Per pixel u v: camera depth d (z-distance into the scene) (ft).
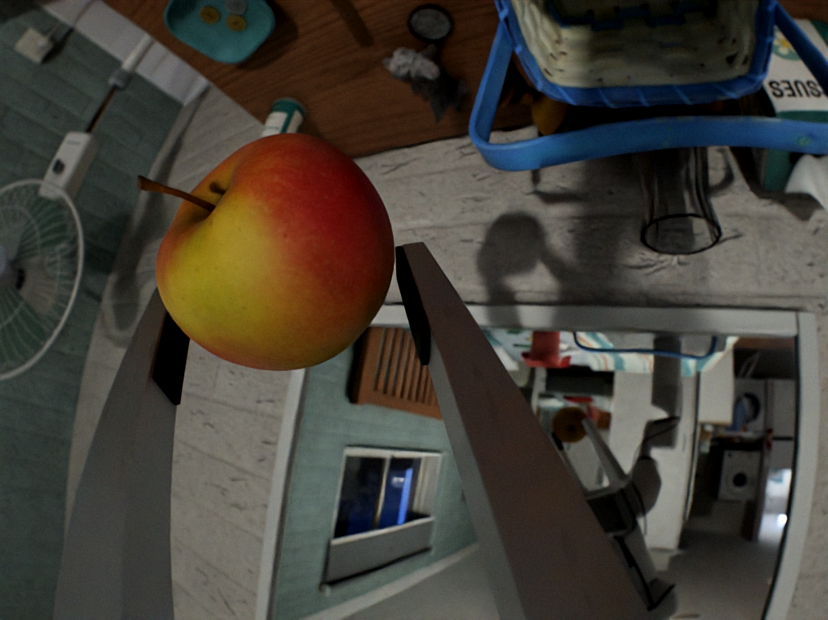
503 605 0.200
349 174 0.274
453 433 0.273
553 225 1.363
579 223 1.317
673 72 0.746
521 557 0.184
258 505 1.645
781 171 0.799
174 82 3.771
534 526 0.196
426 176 1.707
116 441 0.225
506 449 0.228
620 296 1.186
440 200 1.633
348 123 1.651
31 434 2.675
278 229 0.236
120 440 0.225
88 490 0.198
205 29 1.098
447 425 0.290
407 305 0.346
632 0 0.784
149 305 0.315
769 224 0.976
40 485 2.687
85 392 3.092
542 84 0.858
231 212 0.235
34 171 2.575
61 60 2.502
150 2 0.952
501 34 0.723
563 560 0.181
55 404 2.936
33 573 2.389
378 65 1.299
